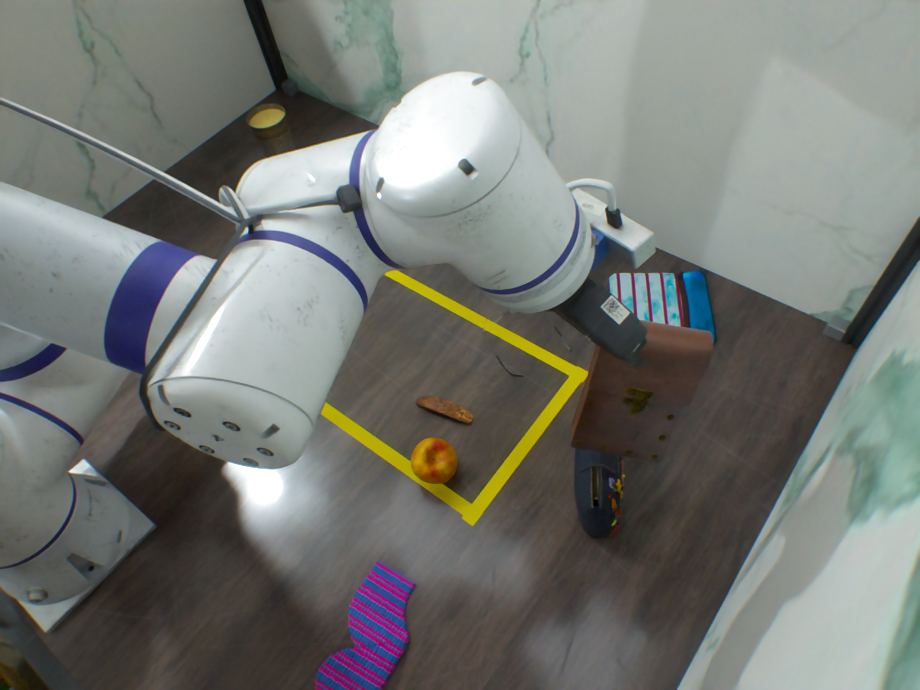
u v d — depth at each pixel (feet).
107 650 3.144
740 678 1.552
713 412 3.562
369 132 1.500
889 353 2.246
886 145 2.915
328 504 3.461
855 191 3.154
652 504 3.307
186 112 5.058
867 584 0.984
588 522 3.090
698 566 3.119
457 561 3.234
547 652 2.968
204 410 1.222
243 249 1.408
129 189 4.976
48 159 4.411
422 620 3.093
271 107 4.767
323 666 3.004
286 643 3.089
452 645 3.020
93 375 3.093
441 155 1.278
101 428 3.854
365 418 3.733
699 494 3.314
